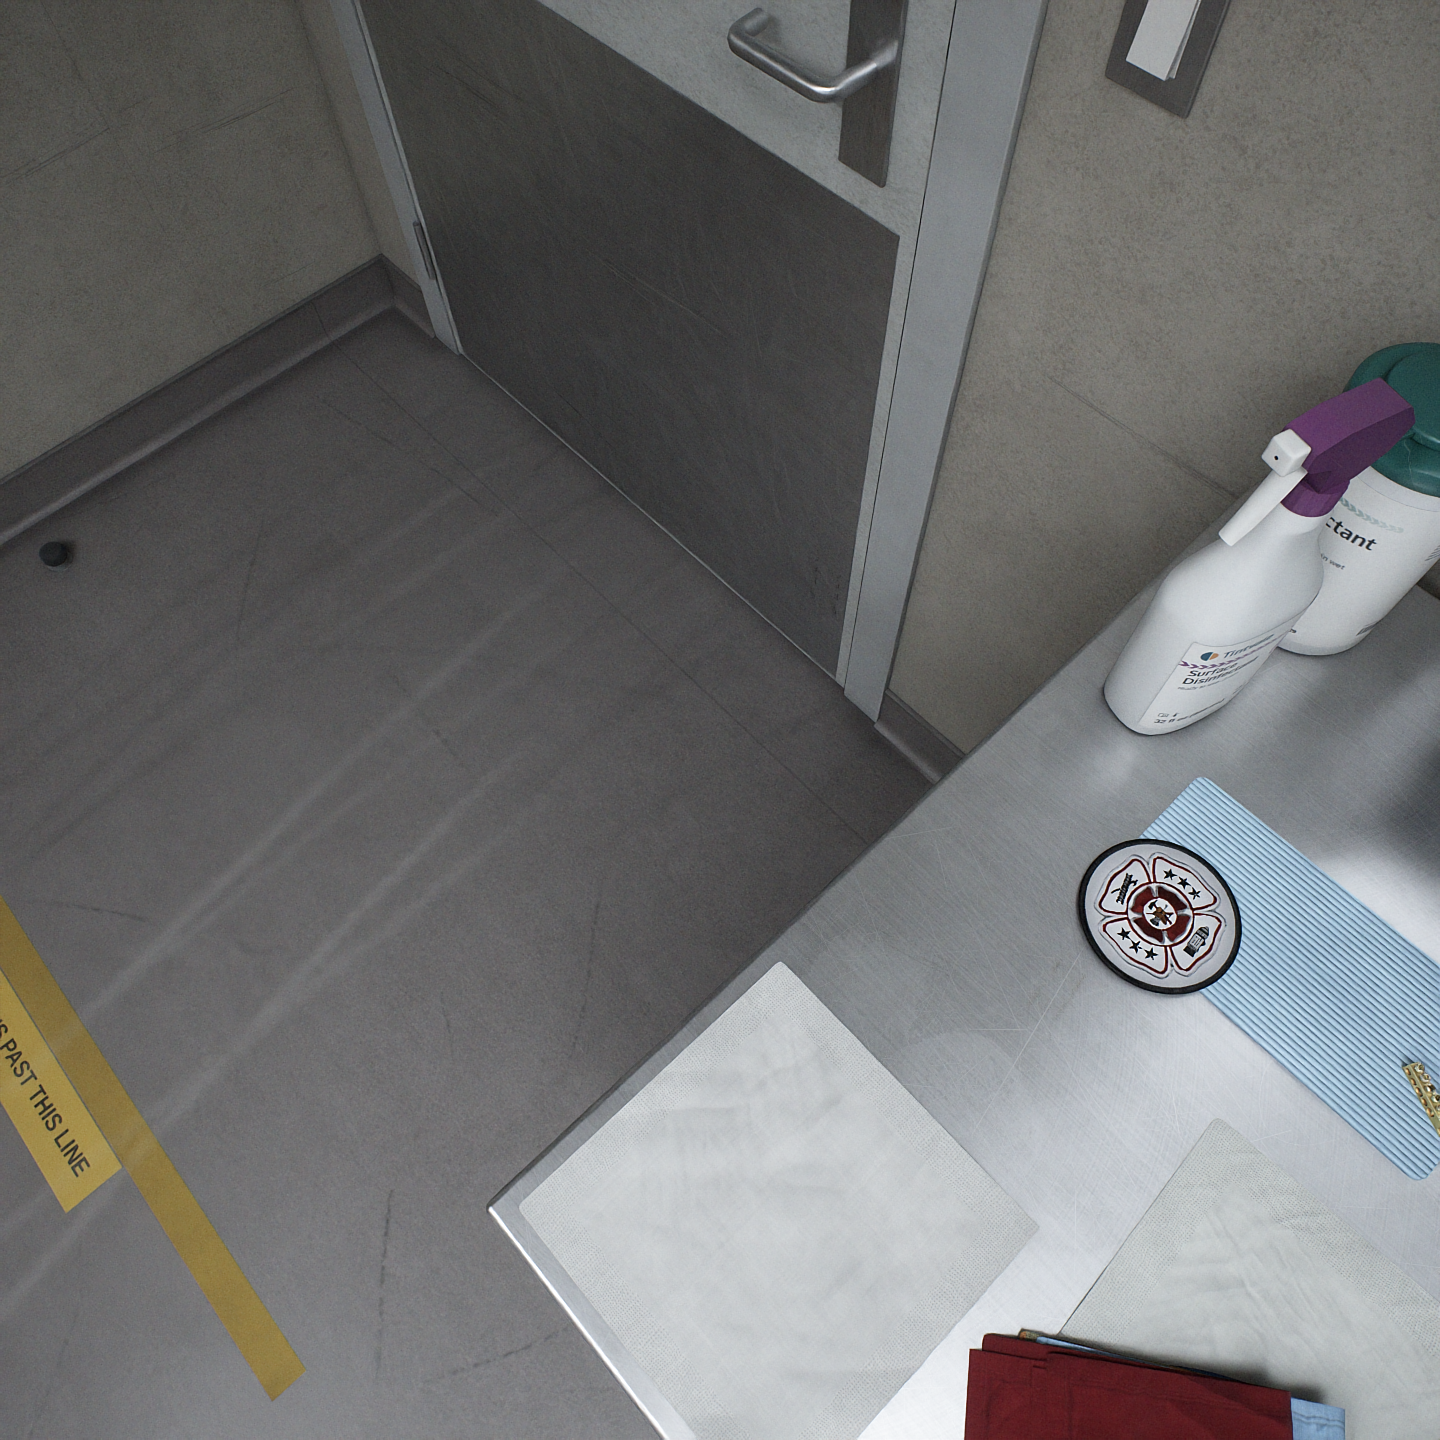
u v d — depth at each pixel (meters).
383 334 2.183
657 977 1.573
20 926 1.627
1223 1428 0.554
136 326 1.889
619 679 1.802
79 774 1.743
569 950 1.594
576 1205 0.627
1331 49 0.658
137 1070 1.527
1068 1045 0.663
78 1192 1.453
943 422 1.149
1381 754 0.748
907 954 0.692
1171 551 1.031
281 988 1.577
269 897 1.641
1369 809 0.730
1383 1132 0.633
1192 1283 0.601
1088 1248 0.612
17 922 1.630
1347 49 0.651
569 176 1.409
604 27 1.163
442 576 1.906
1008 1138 0.640
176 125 1.716
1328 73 0.667
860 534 1.429
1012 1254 0.610
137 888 1.652
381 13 1.510
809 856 1.653
